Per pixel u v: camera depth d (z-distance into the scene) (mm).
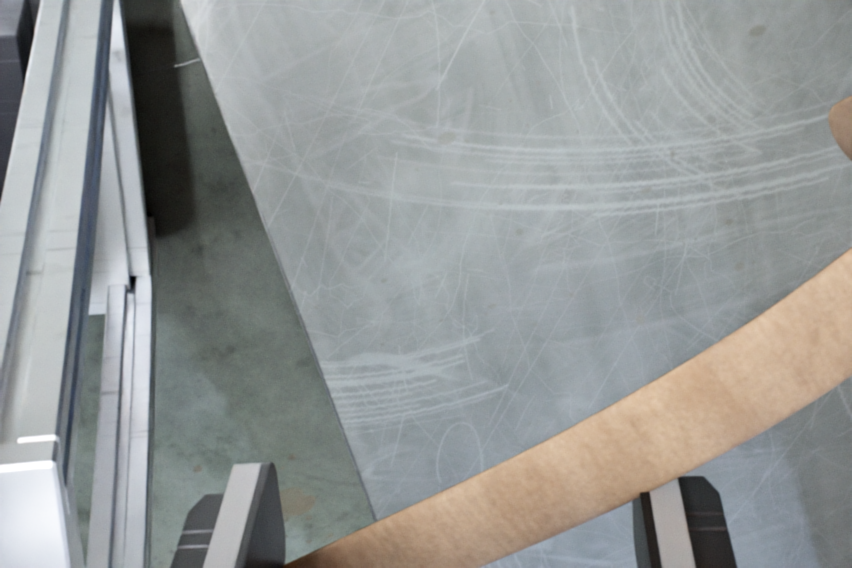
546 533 242
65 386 584
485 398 549
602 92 490
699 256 531
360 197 496
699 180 514
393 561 250
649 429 229
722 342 224
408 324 526
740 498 597
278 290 1509
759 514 603
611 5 474
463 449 561
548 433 563
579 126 495
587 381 553
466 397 548
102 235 1277
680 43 485
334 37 464
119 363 1196
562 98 489
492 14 469
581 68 484
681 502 232
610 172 507
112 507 1040
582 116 493
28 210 707
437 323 528
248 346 1539
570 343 542
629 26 479
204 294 1497
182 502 1633
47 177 753
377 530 248
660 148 505
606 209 514
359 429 547
